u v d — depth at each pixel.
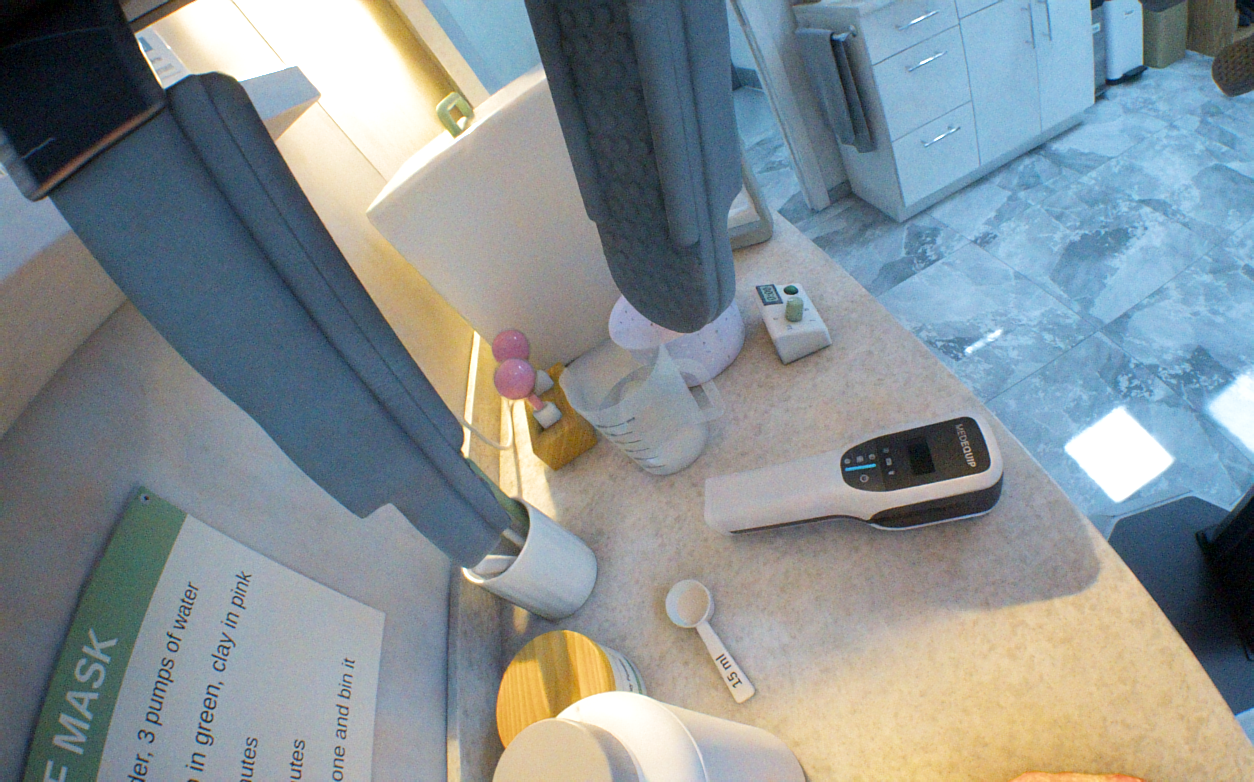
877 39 1.354
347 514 0.394
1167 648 0.213
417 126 1.047
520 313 0.625
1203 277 1.089
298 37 0.680
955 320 1.489
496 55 2.470
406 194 0.497
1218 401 0.908
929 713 0.268
